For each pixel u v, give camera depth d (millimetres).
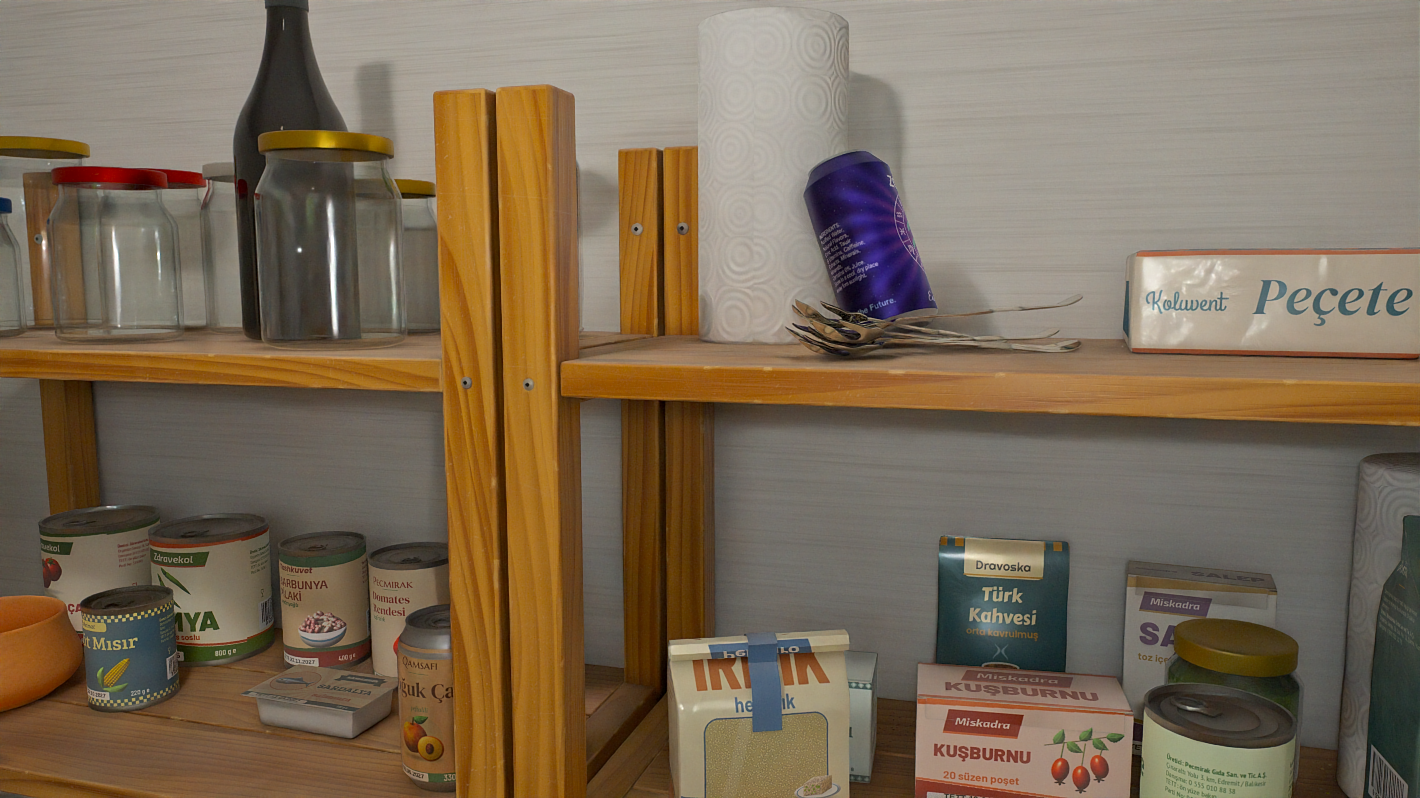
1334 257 578
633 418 861
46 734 792
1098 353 627
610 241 889
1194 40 741
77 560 954
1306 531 757
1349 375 486
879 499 847
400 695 700
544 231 565
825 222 666
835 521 860
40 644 844
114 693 830
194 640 925
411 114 930
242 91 979
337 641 916
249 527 970
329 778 721
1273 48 727
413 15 918
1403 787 565
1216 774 536
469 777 621
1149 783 568
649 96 863
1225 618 718
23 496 1120
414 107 928
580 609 616
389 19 925
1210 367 530
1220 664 630
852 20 808
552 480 582
